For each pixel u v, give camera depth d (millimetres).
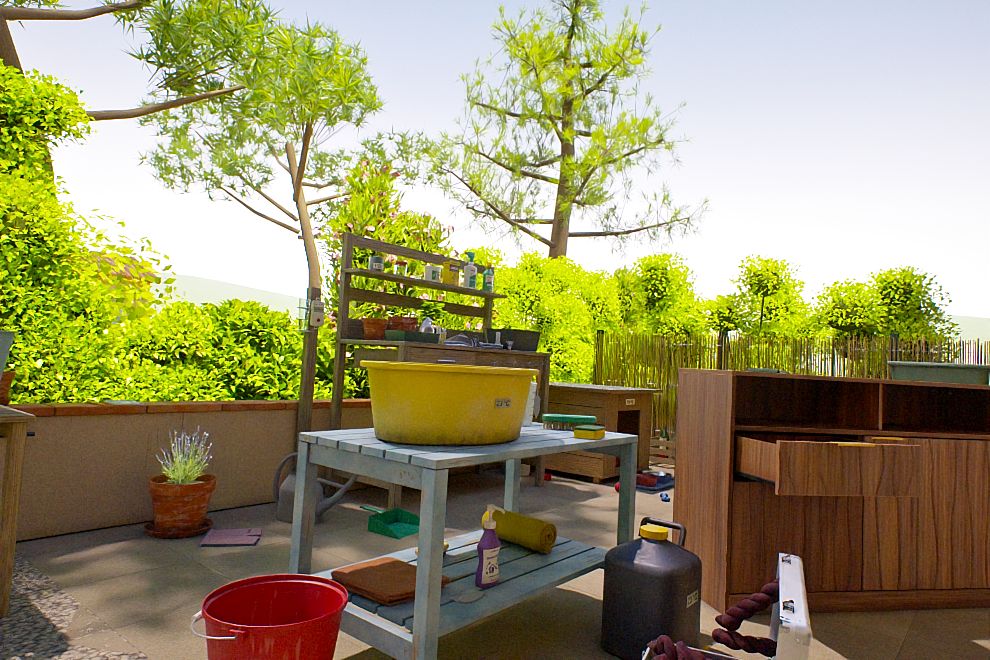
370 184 4590
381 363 1457
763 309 5493
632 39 8982
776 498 2061
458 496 3517
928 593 2174
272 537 2564
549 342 6028
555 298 6235
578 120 8747
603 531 2941
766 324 5362
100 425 2562
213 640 1200
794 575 1311
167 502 2484
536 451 1554
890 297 4795
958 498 2218
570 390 4285
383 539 2618
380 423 1510
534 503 3447
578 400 4238
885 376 4407
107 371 3111
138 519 2676
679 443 2342
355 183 4596
